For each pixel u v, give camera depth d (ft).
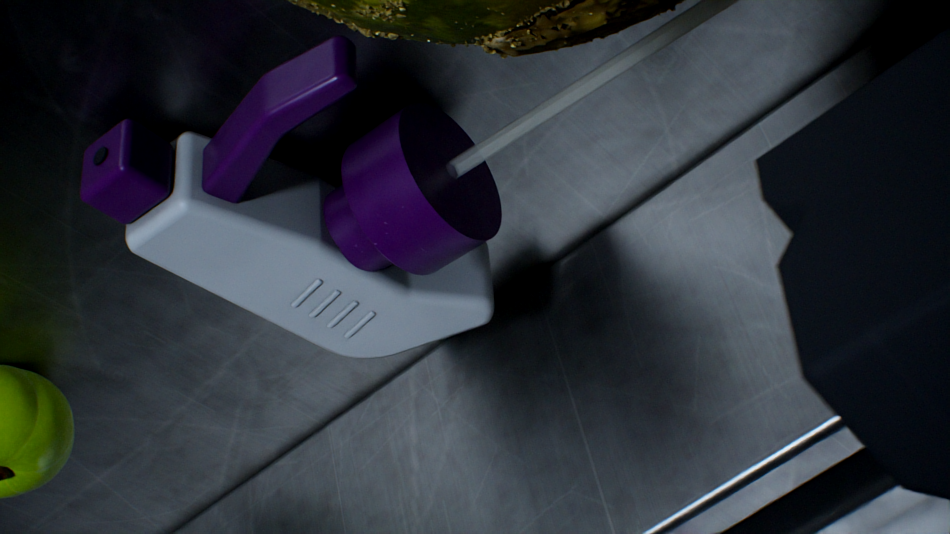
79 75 1.083
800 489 1.154
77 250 1.203
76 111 1.105
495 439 1.268
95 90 1.095
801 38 1.198
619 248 1.278
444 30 0.703
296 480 1.405
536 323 1.300
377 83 1.143
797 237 0.184
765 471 1.093
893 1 1.189
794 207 0.190
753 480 1.098
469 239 1.103
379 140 1.101
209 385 1.350
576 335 1.263
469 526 1.241
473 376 1.319
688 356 1.177
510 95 1.179
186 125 1.135
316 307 1.180
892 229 0.172
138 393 1.339
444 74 1.150
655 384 1.186
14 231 1.175
